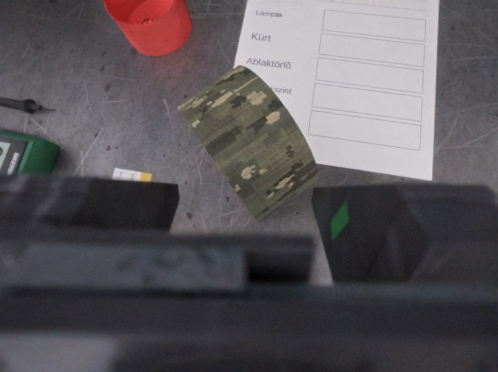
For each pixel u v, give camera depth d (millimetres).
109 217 80
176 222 269
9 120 305
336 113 283
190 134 288
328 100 286
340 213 114
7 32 330
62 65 316
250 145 169
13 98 310
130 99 301
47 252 50
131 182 95
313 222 262
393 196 74
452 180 262
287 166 179
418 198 70
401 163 268
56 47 321
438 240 60
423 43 293
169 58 309
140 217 104
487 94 278
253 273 57
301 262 55
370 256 86
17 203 65
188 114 180
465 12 299
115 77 308
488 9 298
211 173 278
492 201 71
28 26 330
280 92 291
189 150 284
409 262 66
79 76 311
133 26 266
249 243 53
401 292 52
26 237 53
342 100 285
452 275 66
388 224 76
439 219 65
